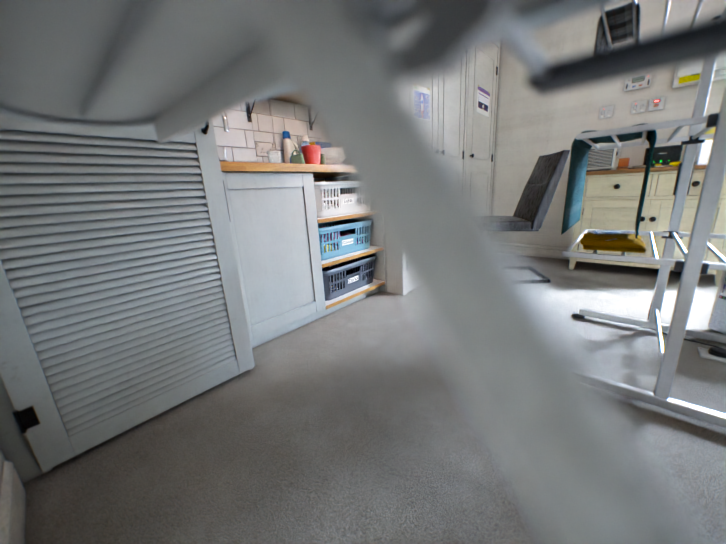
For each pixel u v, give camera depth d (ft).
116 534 2.278
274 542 2.170
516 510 2.295
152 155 3.070
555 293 6.603
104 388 3.029
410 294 7.020
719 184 2.543
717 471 2.510
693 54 0.408
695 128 3.989
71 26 0.496
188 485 2.637
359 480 2.599
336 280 6.113
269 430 3.202
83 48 0.568
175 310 3.424
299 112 6.963
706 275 7.225
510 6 0.506
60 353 2.751
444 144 7.482
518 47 0.378
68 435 2.869
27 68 0.637
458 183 0.177
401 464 2.728
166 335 3.422
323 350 4.755
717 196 2.566
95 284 2.892
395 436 3.038
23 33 0.509
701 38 0.375
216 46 0.587
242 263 4.439
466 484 2.514
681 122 2.689
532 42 0.398
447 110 7.369
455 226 0.167
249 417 3.405
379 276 7.236
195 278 3.566
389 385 3.827
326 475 2.661
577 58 0.457
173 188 3.249
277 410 3.492
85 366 2.908
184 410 3.574
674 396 3.377
